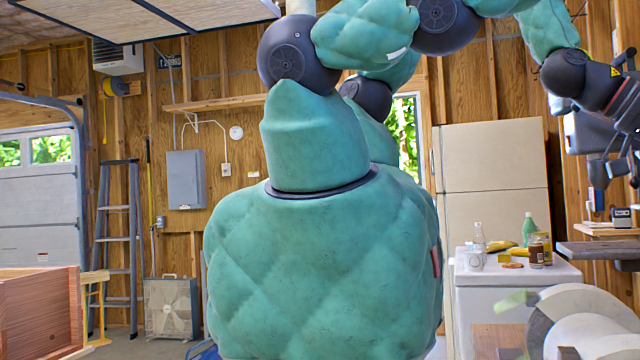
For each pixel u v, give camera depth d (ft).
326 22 1.895
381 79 3.117
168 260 15.826
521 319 6.953
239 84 15.256
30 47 17.261
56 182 16.490
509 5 1.723
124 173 16.268
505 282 7.021
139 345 13.900
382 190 2.077
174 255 15.769
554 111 3.518
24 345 4.763
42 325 4.979
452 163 10.587
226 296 2.230
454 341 10.541
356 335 2.031
